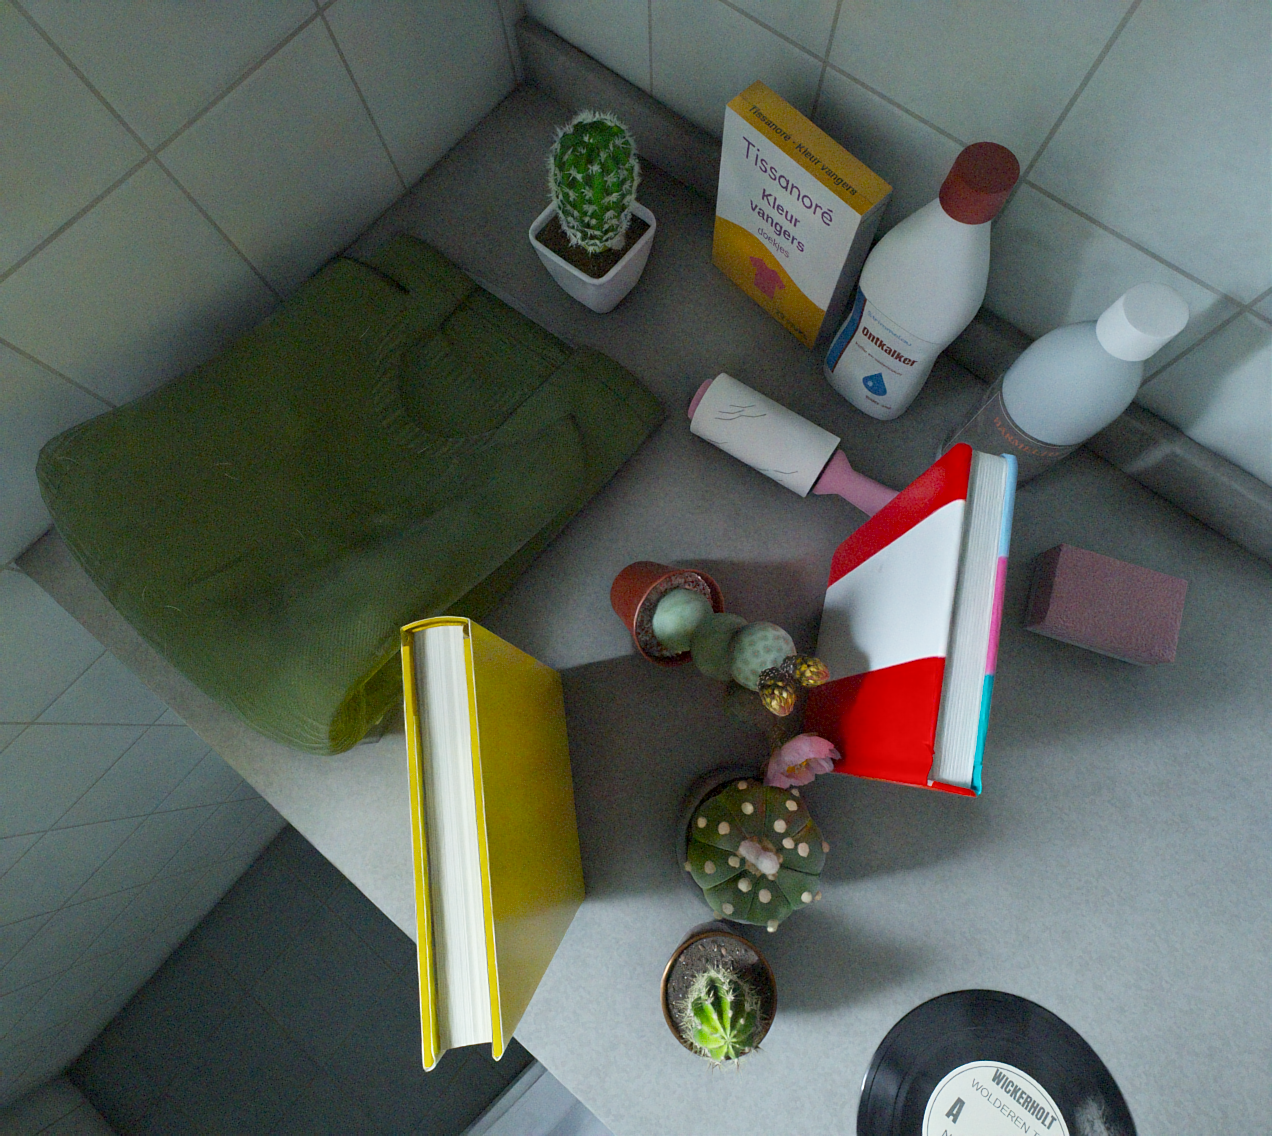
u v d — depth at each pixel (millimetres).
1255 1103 428
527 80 624
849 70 432
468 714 262
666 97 551
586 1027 442
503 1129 1074
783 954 451
